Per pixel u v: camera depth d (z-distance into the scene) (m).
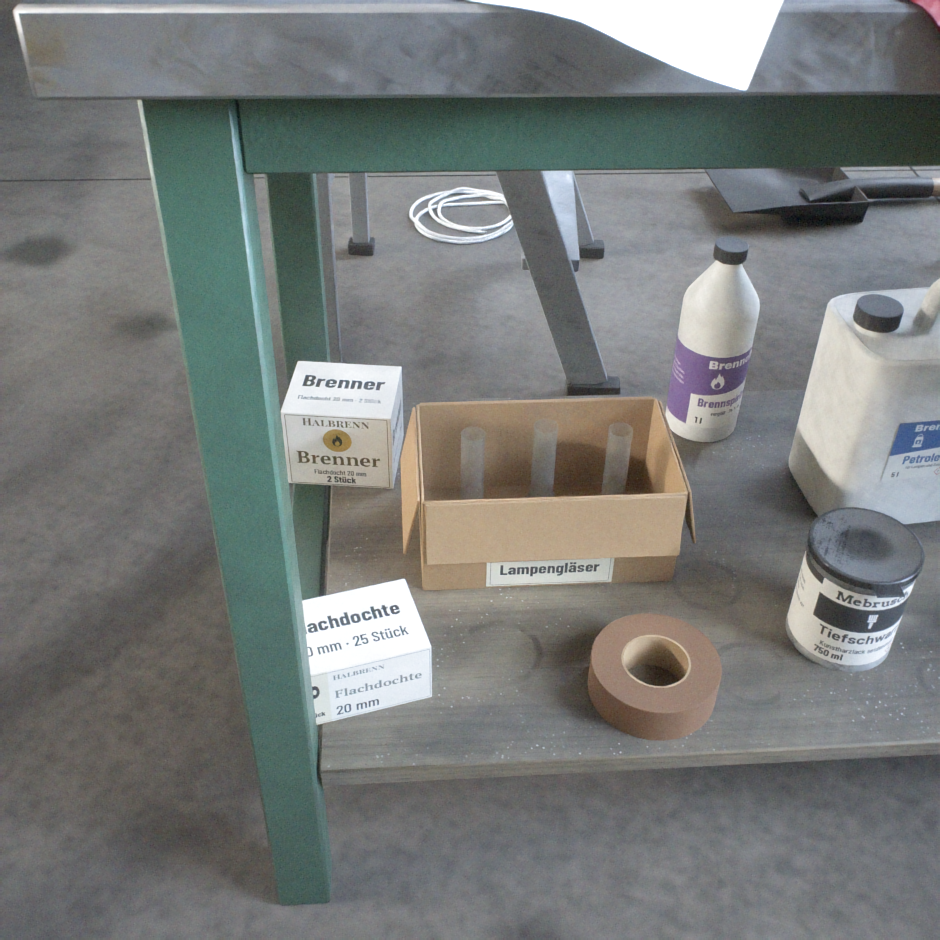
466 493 1.266
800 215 2.205
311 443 1.240
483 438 1.231
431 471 1.256
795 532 1.234
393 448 1.253
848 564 1.024
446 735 1.013
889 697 1.059
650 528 1.106
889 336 1.136
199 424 0.721
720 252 1.223
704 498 1.275
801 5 0.544
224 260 0.649
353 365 1.287
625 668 1.027
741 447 1.349
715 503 1.268
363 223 2.058
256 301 0.670
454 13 0.531
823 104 0.622
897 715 1.043
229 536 0.784
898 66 0.564
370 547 1.200
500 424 1.221
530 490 1.272
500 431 1.227
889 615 1.038
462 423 1.216
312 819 1.007
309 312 1.272
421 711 1.034
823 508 1.237
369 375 1.272
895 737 1.023
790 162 0.643
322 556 1.222
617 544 1.111
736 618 1.133
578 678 1.068
